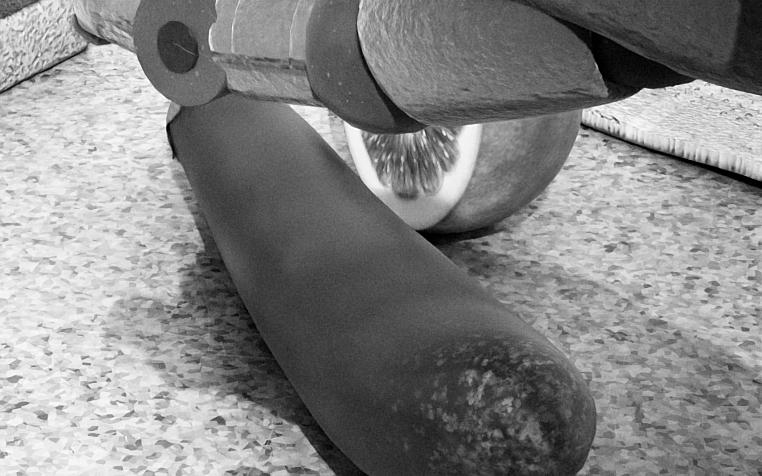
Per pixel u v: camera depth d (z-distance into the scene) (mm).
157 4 268
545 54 223
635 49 215
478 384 356
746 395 446
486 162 479
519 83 228
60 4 611
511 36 224
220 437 432
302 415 440
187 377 455
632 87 232
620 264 502
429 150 496
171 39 268
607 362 459
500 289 490
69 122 582
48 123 582
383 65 240
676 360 460
